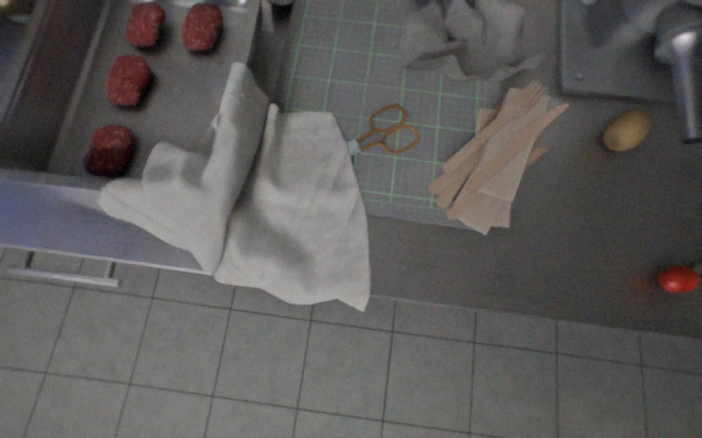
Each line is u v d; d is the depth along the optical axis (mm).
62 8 430
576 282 403
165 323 1248
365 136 436
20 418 1174
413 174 430
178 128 445
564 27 473
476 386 1205
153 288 1277
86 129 444
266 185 406
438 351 1232
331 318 1256
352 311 1263
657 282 403
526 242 414
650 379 1214
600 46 466
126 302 1265
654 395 1202
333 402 1190
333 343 1236
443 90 459
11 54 471
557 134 448
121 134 422
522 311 395
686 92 407
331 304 1268
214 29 462
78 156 436
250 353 1226
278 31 482
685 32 410
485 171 394
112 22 483
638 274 406
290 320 1254
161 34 479
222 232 370
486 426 1175
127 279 1285
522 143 395
